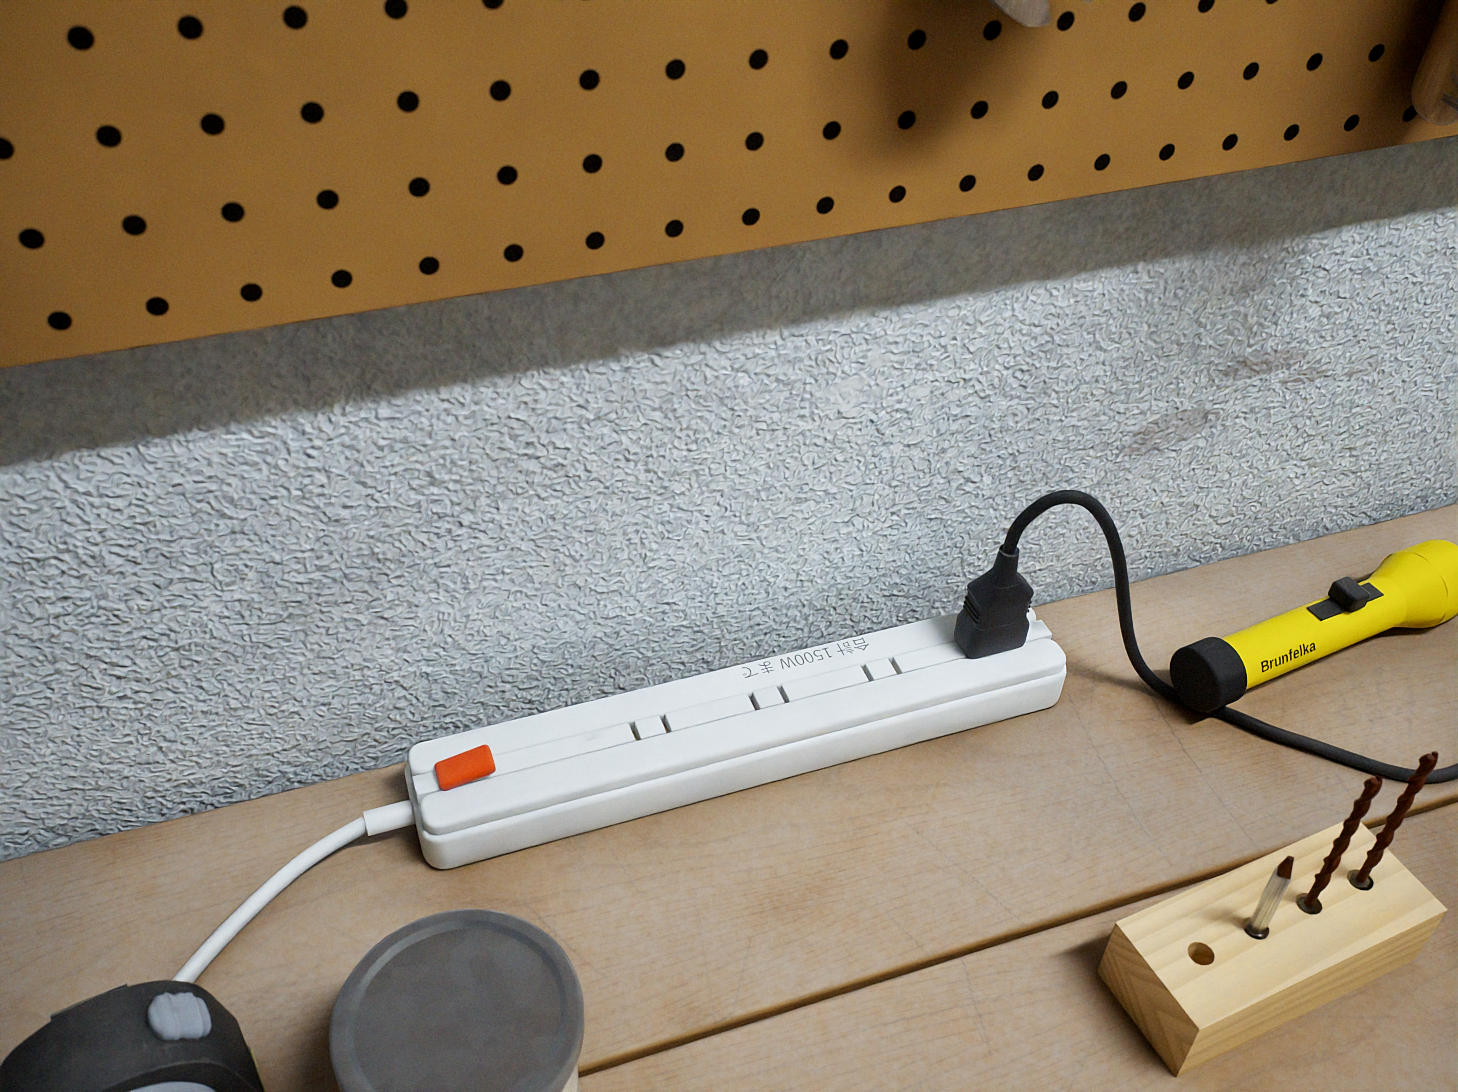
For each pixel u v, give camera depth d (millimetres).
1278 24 467
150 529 472
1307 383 630
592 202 423
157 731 531
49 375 425
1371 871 510
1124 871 545
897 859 546
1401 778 580
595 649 584
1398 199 573
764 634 615
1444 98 486
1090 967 514
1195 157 492
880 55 424
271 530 489
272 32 360
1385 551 688
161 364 435
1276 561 680
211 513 476
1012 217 511
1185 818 565
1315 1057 491
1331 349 620
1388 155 555
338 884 531
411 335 458
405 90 381
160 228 383
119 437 446
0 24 338
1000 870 544
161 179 375
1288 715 607
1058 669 591
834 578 606
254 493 477
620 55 396
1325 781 581
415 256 414
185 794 558
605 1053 484
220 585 497
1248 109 486
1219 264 563
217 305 403
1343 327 613
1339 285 595
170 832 546
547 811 534
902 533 603
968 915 529
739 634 609
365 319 448
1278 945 487
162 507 468
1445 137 527
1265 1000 473
